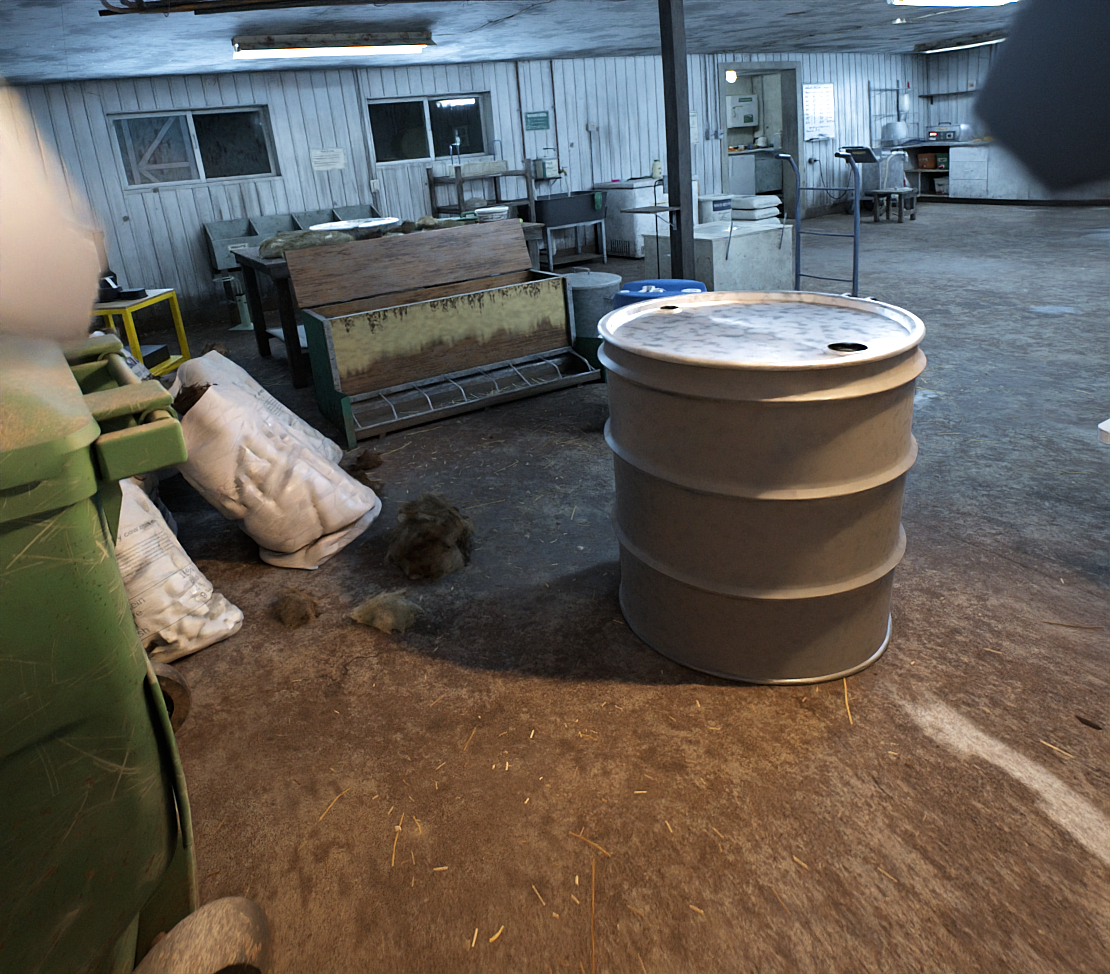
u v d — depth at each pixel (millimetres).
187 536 2314
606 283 3593
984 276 4703
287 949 1071
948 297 4276
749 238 4073
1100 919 1134
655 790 1207
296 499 2046
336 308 3294
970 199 8328
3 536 719
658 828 1148
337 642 1722
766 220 7038
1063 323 3535
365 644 1705
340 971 1046
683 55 3689
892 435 1302
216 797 1275
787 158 3794
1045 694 1387
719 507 1360
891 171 7978
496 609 1795
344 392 3066
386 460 2748
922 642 1489
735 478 1327
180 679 1411
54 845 837
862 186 8305
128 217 5336
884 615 1457
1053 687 1402
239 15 3475
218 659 1686
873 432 1275
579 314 3642
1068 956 1099
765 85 11252
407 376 3179
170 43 4009
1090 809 1234
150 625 1630
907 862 1133
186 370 2464
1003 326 3590
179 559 1782
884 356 1226
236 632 1791
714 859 1112
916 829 1166
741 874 1099
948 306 4081
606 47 6074
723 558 1385
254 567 2095
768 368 1235
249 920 939
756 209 6966
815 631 1375
